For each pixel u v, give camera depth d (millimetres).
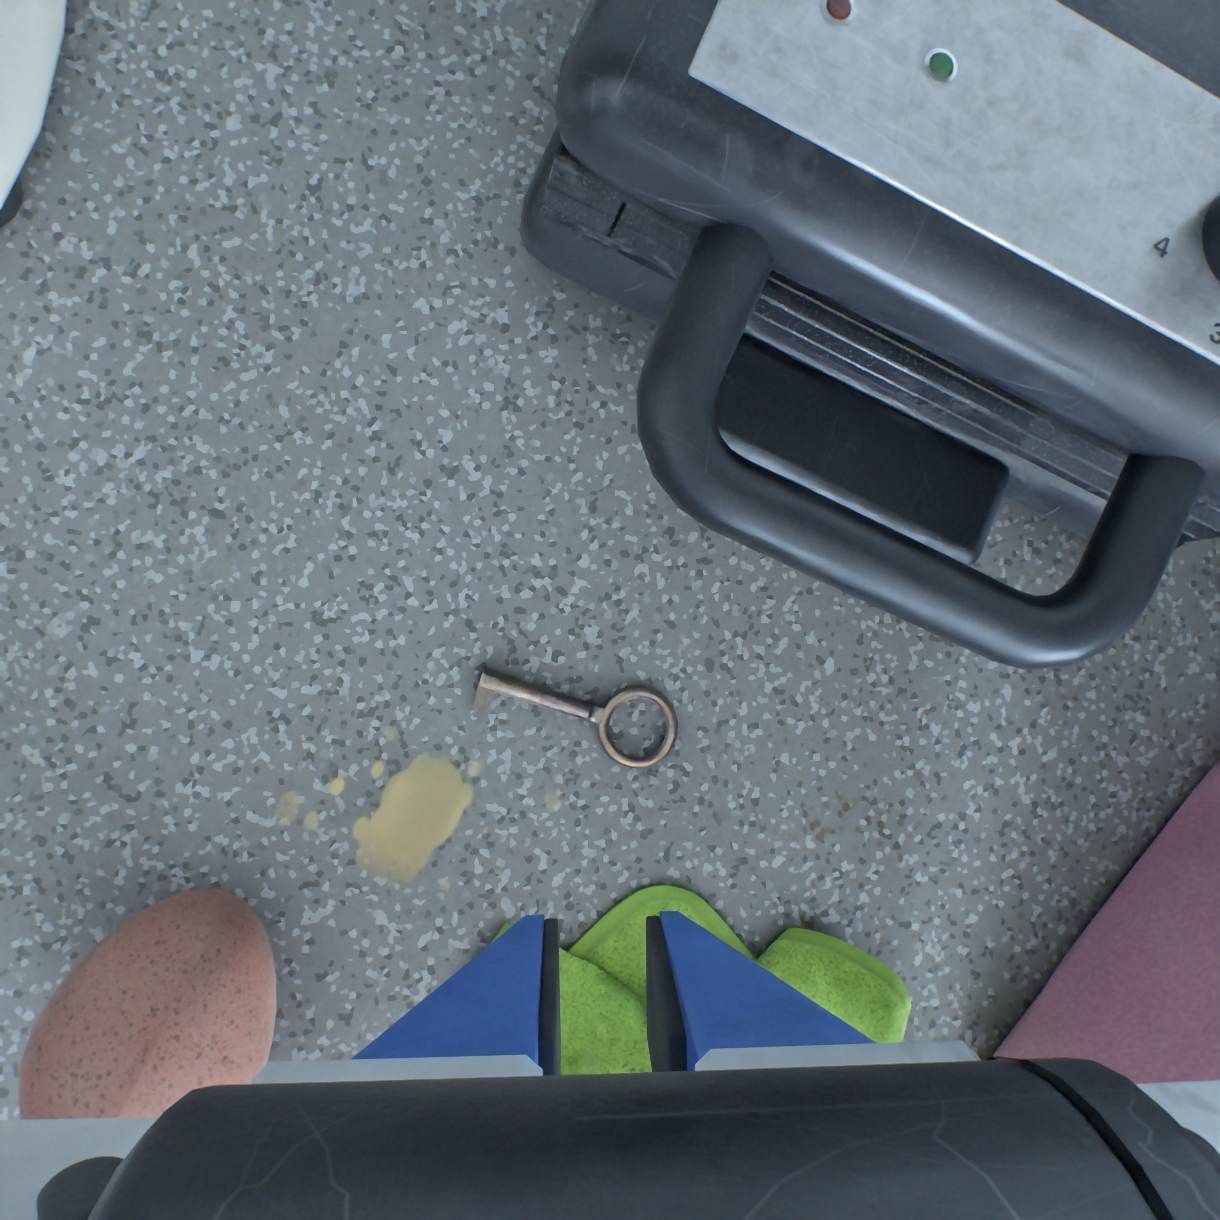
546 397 317
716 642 325
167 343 296
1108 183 227
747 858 325
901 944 334
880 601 243
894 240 221
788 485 236
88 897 288
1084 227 225
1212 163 232
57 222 291
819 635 332
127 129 295
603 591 318
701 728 323
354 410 305
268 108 303
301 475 302
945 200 219
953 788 339
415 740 306
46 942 285
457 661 309
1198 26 234
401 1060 92
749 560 328
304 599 301
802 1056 92
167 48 298
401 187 310
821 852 330
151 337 295
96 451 291
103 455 292
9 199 283
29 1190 66
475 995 114
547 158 280
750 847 325
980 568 343
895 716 336
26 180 289
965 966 338
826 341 277
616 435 321
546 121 319
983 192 221
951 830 339
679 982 117
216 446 298
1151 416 237
